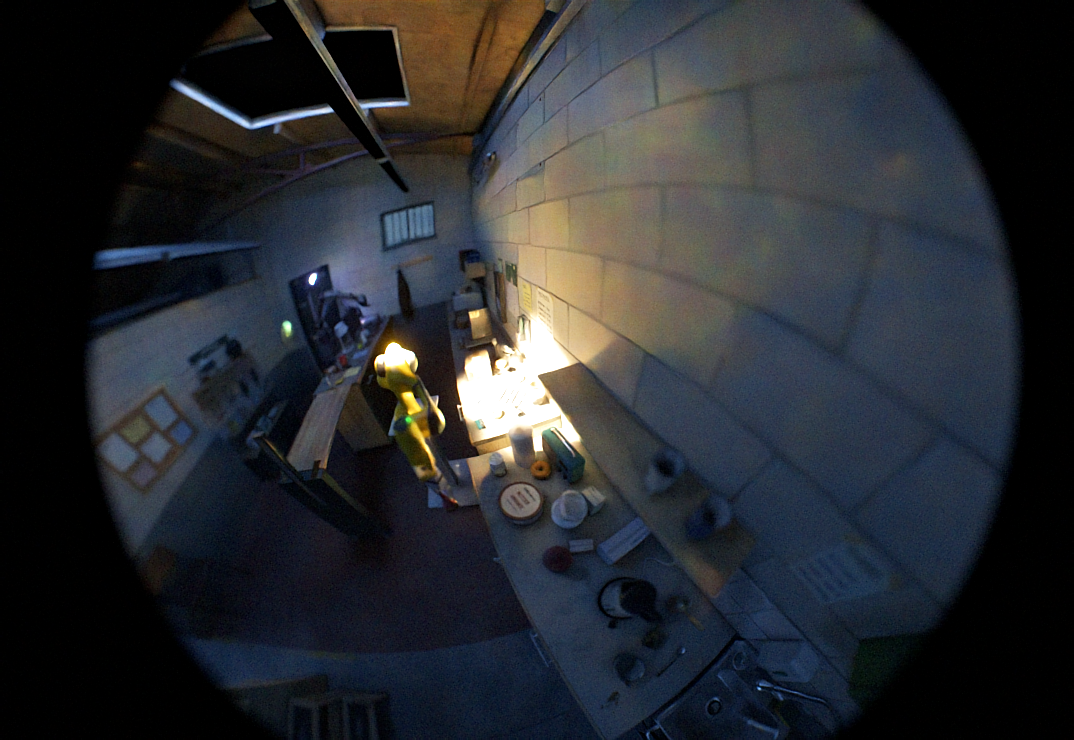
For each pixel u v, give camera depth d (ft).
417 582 2.952
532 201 3.338
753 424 1.101
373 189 6.467
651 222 1.530
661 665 0.680
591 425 2.298
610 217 1.930
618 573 1.870
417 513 4.707
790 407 0.828
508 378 5.453
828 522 0.427
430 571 3.319
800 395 0.760
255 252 3.660
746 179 0.701
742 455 1.185
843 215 0.296
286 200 3.759
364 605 1.861
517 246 4.540
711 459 1.474
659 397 1.990
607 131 1.428
